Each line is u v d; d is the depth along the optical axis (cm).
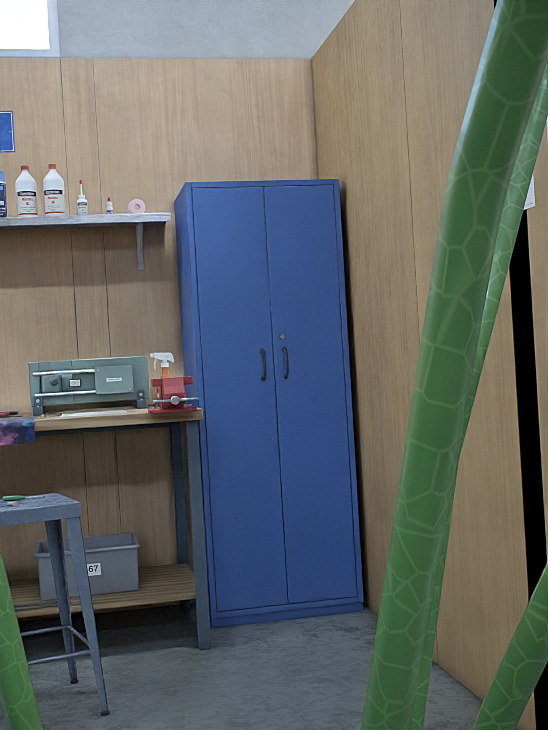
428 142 310.9
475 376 54.7
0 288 420.8
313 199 402.0
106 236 429.9
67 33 428.4
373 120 364.4
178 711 301.1
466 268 26.3
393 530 30.2
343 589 403.3
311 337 401.4
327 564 402.1
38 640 390.6
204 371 392.6
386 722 32.1
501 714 36.5
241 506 395.2
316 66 440.1
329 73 419.7
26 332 422.9
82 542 303.4
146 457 432.7
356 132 386.3
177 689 321.6
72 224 418.9
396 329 352.6
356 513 404.7
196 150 438.0
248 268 396.4
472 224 25.9
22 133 423.1
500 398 269.3
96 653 302.2
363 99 374.9
